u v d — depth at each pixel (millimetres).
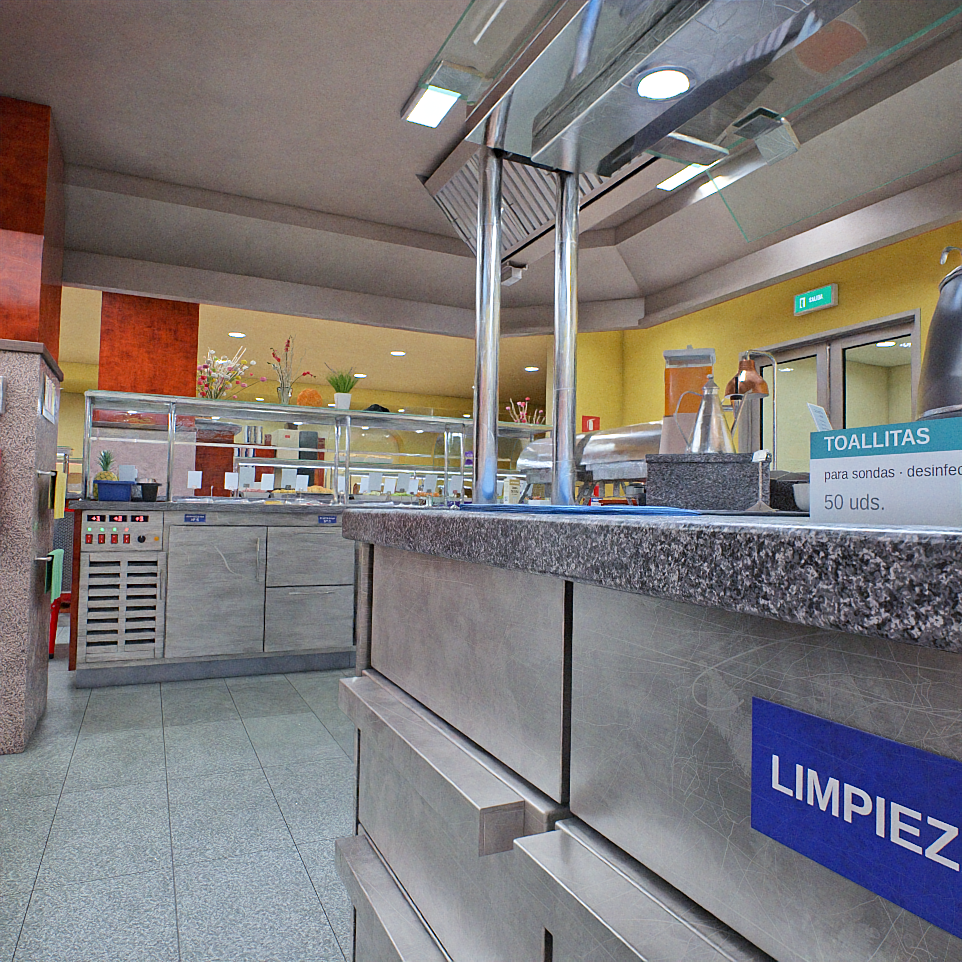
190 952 1397
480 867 567
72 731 2725
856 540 255
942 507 325
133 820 1976
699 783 366
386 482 4734
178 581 3470
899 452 345
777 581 286
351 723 2915
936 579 228
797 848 308
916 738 264
